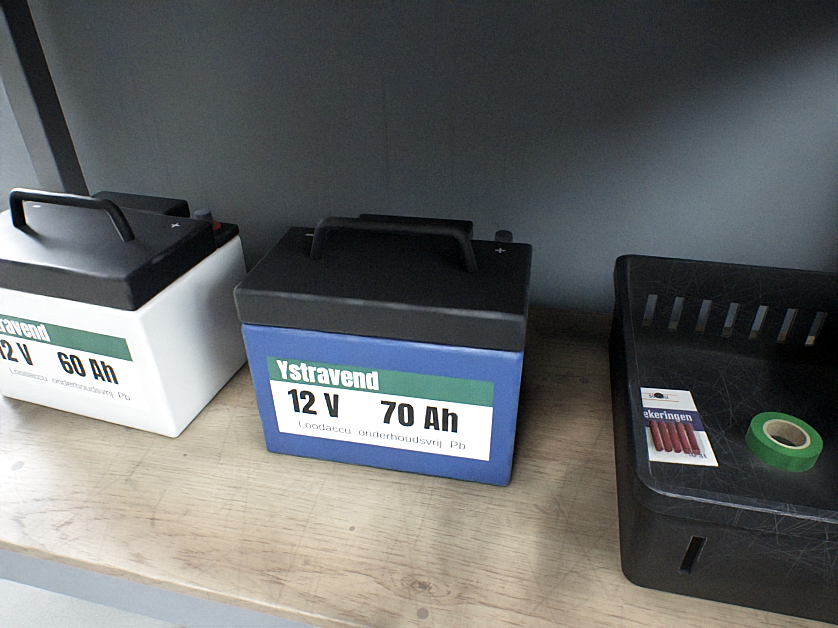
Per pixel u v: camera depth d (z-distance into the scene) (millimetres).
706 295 673
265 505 533
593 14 657
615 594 455
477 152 772
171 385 582
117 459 583
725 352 703
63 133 835
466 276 496
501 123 745
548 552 487
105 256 539
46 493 547
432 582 466
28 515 526
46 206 645
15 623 694
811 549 392
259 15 744
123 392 586
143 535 507
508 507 527
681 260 664
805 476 544
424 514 522
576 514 519
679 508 390
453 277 495
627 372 496
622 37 663
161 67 813
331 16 725
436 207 827
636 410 455
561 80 702
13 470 572
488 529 507
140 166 908
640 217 767
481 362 472
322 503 534
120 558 488
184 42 786
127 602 527
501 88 723
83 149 916
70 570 520
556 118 726
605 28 662
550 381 675
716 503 381
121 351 553
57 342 577
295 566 480
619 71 682
